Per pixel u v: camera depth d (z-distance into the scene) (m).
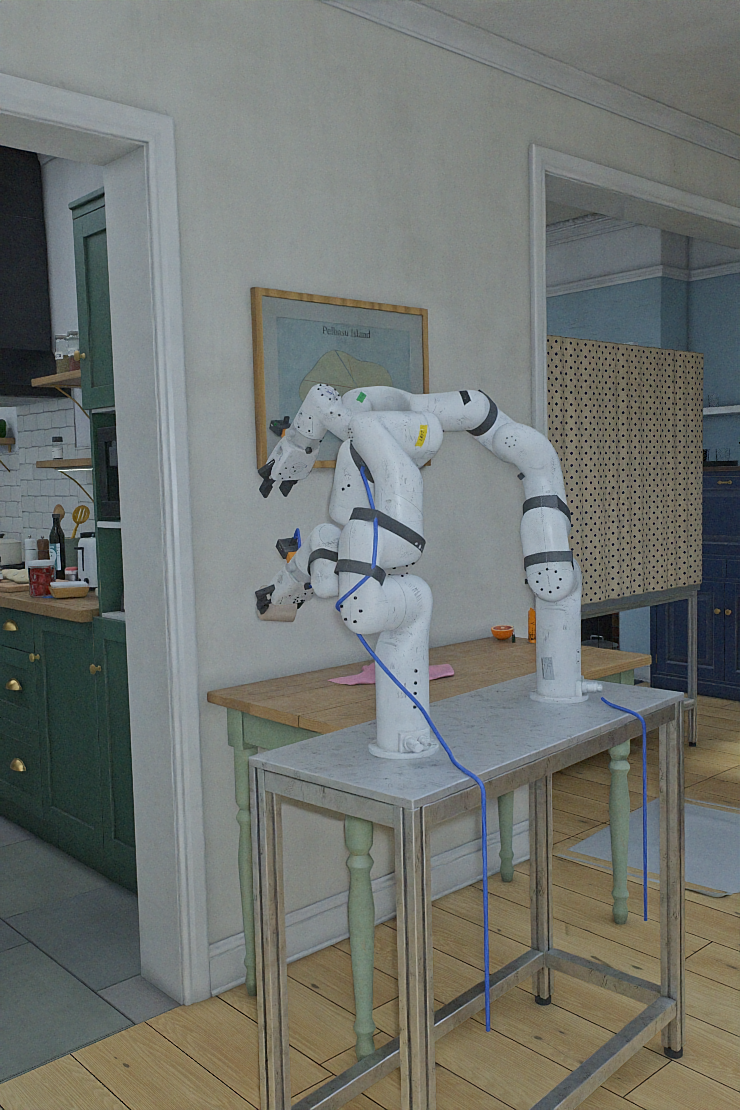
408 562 1.732
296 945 2.725
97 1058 2.288
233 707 2.408
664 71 3.353
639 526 4.239
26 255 4.406
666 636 5.861
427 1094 1.571
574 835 3.591
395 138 2.861
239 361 2.538
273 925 1.773
